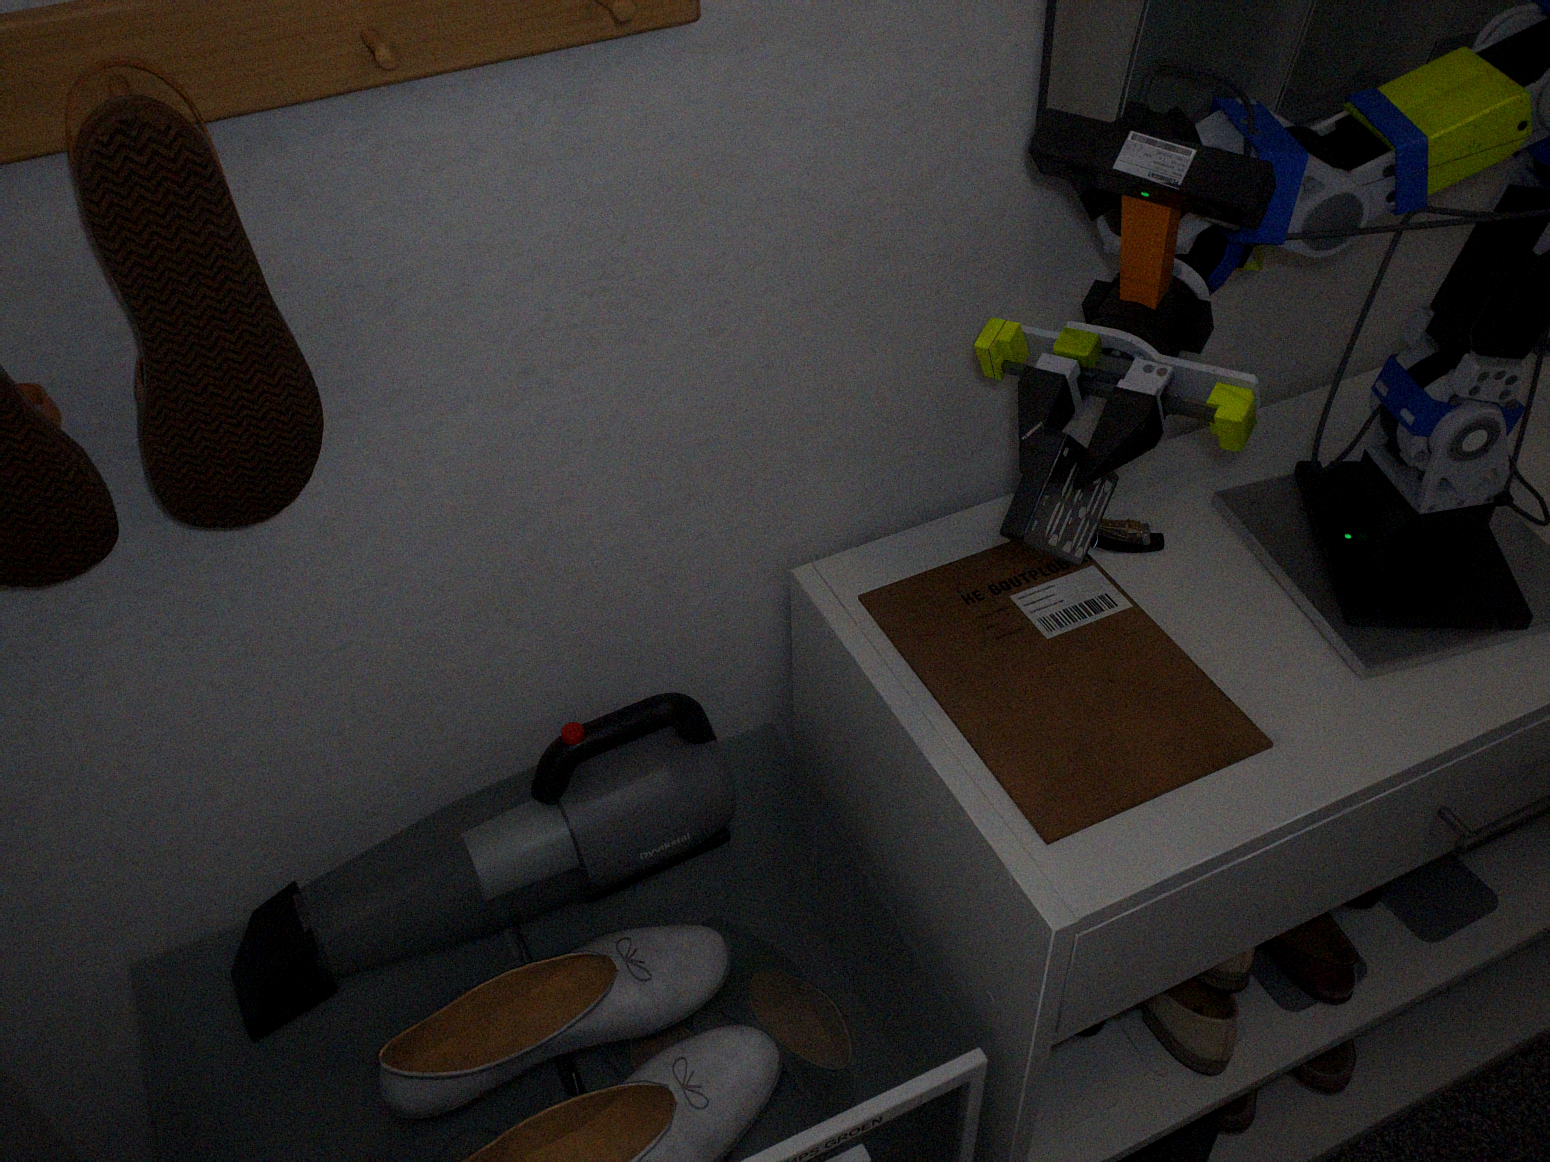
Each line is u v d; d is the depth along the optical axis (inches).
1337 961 50.01
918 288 39.06
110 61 25.44
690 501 40.17
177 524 33.41
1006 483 45.76
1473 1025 60.16
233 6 26.53
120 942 40.89
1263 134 31.38
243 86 27.47
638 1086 37.60
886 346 39.85
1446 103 31.91
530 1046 37.14
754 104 33.35
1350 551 41.65
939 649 40.00
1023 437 31.84
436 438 35.13
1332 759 37.02
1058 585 41.82
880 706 39.37
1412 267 48.21
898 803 40.52
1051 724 37.87
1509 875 53.18
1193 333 32.29
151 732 36.79
